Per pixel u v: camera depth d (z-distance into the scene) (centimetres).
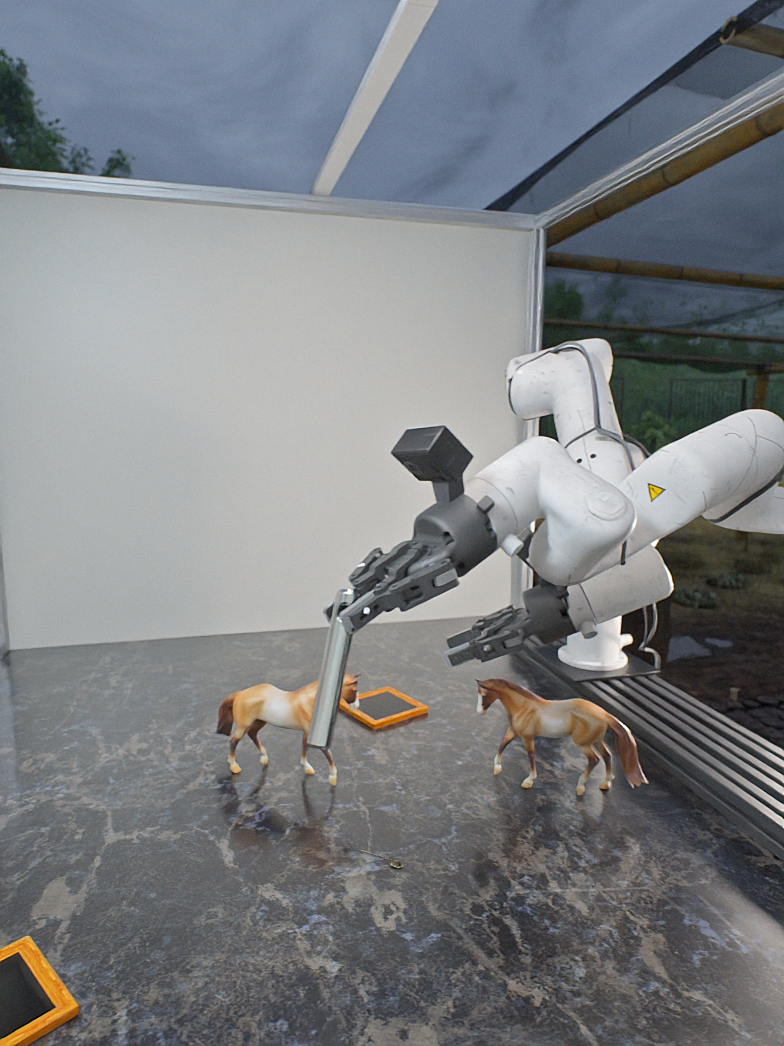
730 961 65.3
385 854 80.8
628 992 61.7
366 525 165.6
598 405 92.2
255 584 160.9
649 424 1642.7
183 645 153.0
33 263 139.2
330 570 165.0
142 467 150.5
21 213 137.3
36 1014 58.1
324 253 153.4
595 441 90.4
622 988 62.1
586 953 66.1
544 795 93.6
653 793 94.3
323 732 59.7
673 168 198.8
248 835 84.2
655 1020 58.8
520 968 64.3
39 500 146.3
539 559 74.6
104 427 147.3
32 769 99.4
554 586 88.4
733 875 77.5
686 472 74.3
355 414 160.7
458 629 165.8
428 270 159.9
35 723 114.1
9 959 63.9
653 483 77.4
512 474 69.0
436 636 160.4
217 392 152.1
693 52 154.4
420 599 61.0
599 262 345.8
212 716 117.2
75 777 97.3
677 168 197.4
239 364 152.4
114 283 143.5
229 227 147.5
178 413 150.7
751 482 77.4
